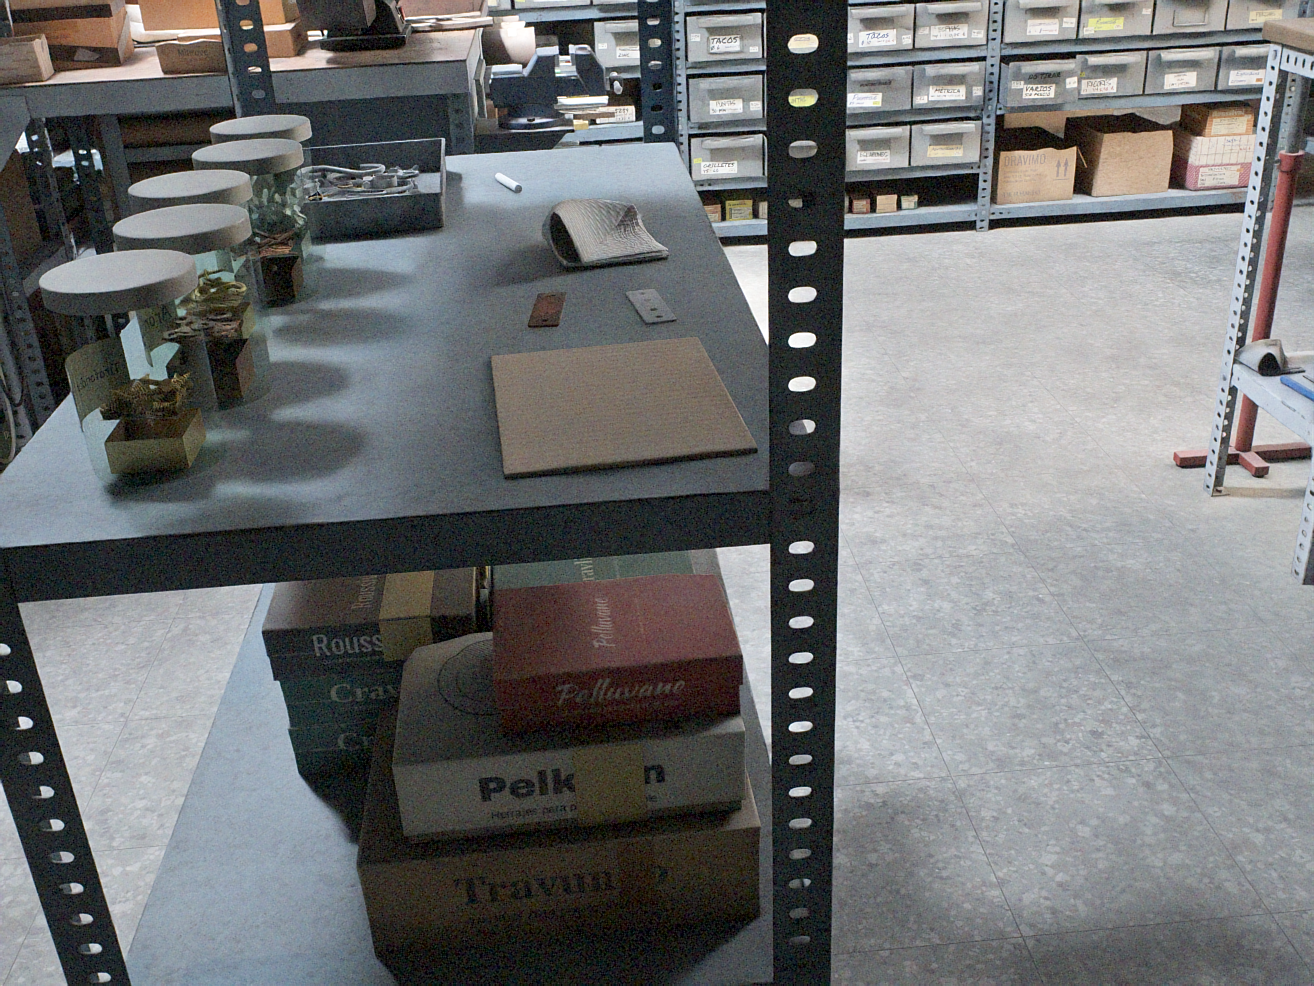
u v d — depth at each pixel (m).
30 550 0.724
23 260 2.664
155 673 2.158
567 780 0.912
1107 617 2.178
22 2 2.336
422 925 0.937
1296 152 2.393
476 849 0.917
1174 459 2.670
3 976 1.583
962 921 1.592
